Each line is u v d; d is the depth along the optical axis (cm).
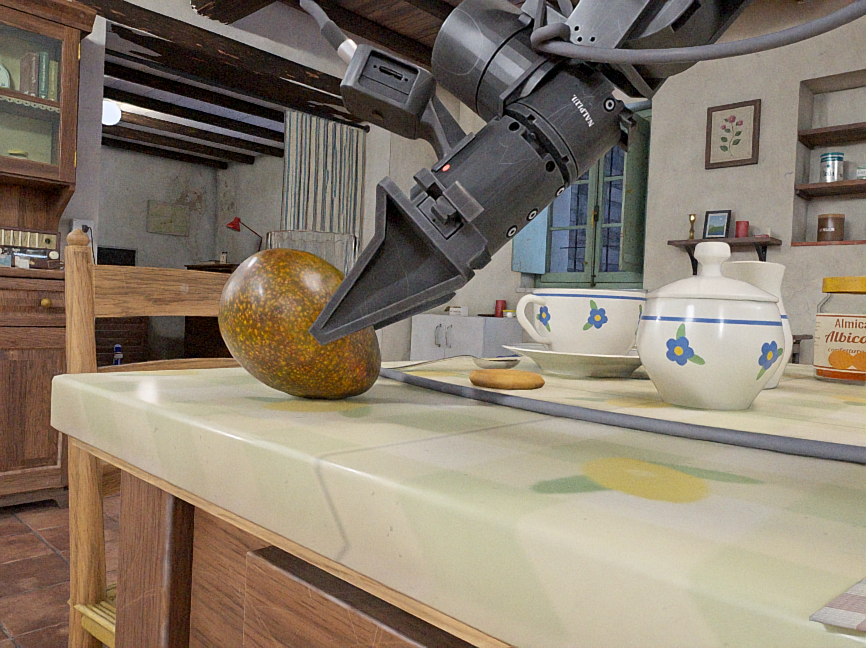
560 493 19.6
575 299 56.8
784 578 13.9
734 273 52.9
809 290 315.1
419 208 29.6
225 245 693.3
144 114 523.6
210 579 36.7
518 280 432.4
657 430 29.9
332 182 418.6
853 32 304.7
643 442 28.3
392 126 38.3
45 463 244.3
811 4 317.0
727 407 39.9
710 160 346.6
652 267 369.3
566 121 34.6
